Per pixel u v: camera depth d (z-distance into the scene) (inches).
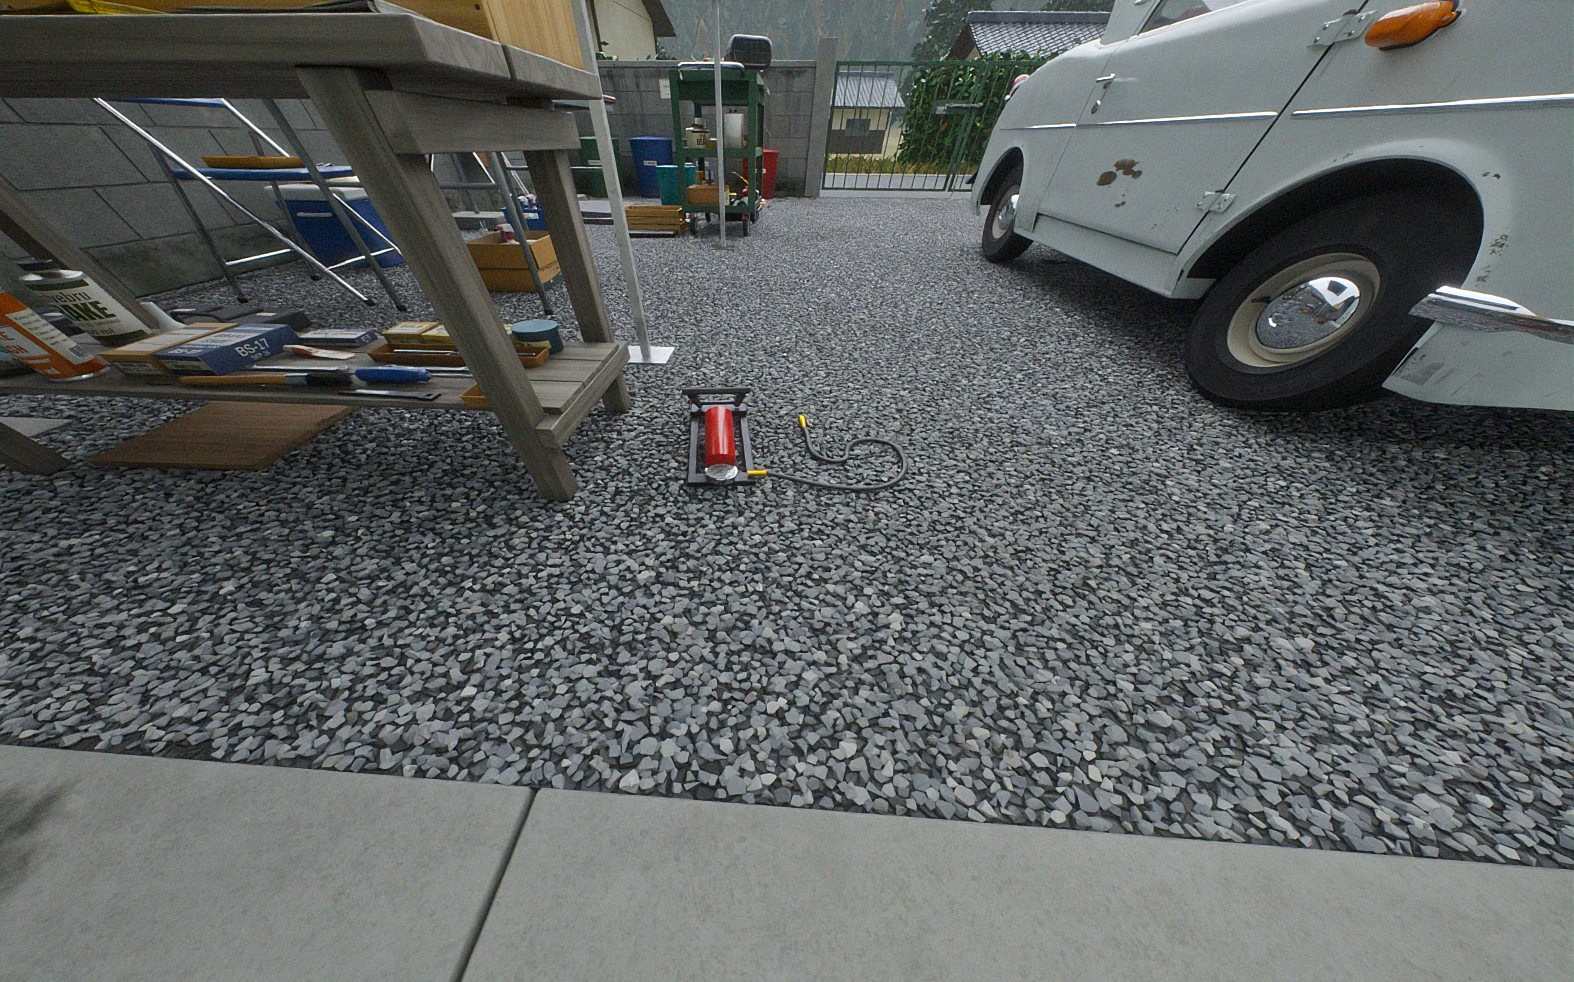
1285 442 35.76
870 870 14.54
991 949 13.13
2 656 20.43
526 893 14.05
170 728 17.96
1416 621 22.51
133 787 16.26
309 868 14.49
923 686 19.72
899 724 18.43
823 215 143.64
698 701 19.05
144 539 26.60
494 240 71.56
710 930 13.41
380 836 15.17
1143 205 47.50
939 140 347.84
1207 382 41.19
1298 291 34.46
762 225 126.13
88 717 18.33
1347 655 21.05
